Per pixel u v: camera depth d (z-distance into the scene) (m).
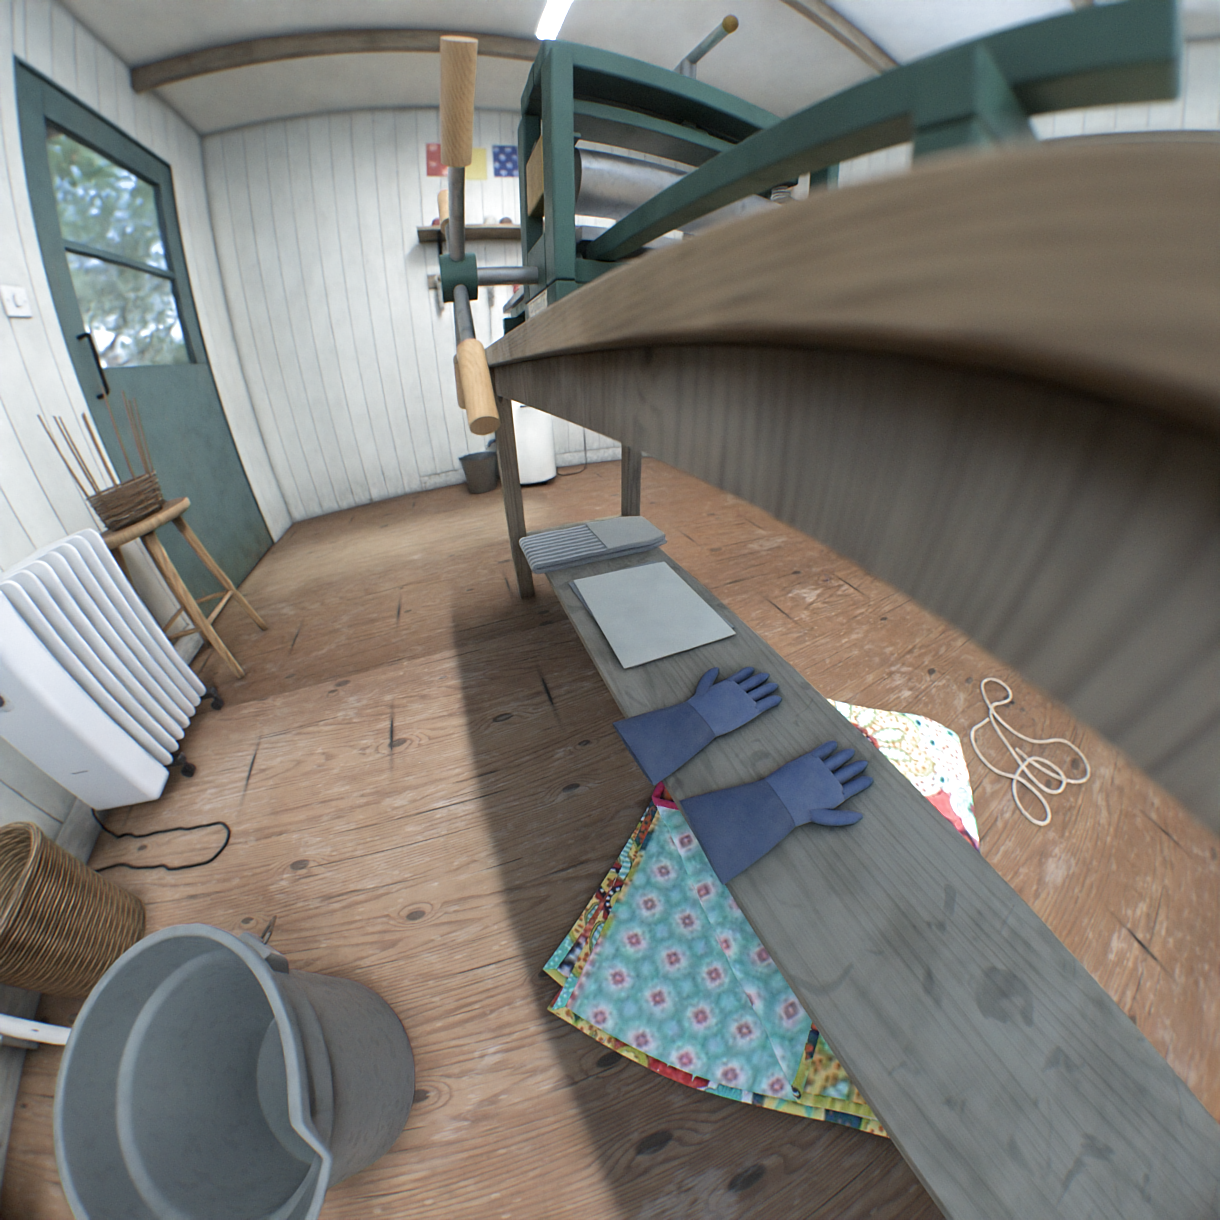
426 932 0.449
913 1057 0.180
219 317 1.133
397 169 1.182
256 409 1.545
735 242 0.080
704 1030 0.328
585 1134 0.237
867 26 0.466
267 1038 0.255
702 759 0.517
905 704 0.823
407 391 1.914
